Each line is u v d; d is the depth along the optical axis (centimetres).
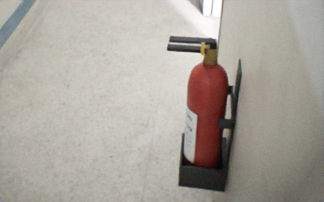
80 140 202.5
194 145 107.8
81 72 247.3
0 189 181.2
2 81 243.9
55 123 213.0
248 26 86.9
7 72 251.0
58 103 225.6
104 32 282.9
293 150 42.6
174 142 198.5
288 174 44.1
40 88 236.9
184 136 112.8
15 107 224.6
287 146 45.4
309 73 38.5
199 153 108.6
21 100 229.1
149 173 184.3
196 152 108.9
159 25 286.8
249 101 78.1
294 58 44.7
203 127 102.7
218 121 102.1
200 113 100.4
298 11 44.2
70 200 174.8
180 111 215.7
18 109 223.2
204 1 287.4
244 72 88.8
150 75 241.7
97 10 308.7
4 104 227.1
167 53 259.0
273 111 54.4
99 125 210.3
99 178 183.4
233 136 103.3
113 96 228.1
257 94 68.9
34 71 250.4
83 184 181.2
